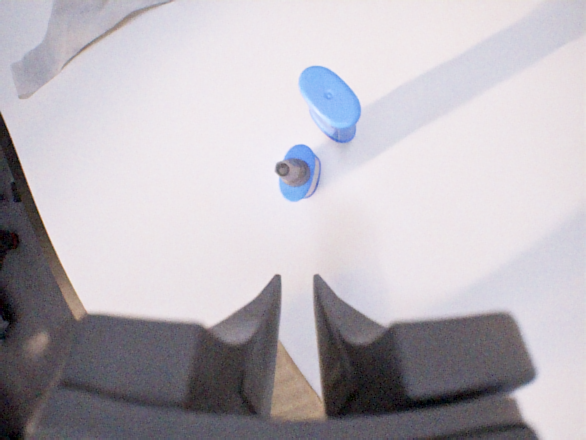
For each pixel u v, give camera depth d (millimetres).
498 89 228
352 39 248
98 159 305
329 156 263
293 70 260
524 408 251
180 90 280
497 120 232
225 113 275
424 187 251
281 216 275
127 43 286
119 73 291
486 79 229
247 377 63
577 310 232
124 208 304
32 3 305
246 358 67
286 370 275
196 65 275
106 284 319
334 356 80
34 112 320
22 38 313
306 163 198
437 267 256
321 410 275
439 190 249
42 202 329
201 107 278
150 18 278
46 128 317
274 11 256
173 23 274
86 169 309
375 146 255
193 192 288
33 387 1403
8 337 1396
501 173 237
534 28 214
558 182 226
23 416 1455
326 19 249
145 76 285
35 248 1261
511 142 232
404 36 239
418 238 257
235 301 292
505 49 222
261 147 272
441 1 227
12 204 1271
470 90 234
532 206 233
